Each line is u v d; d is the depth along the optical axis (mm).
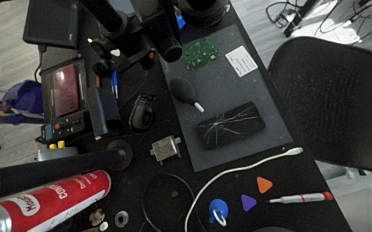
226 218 275
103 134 280
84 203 257
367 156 421
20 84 901
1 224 158
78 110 370
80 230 315
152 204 302
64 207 220
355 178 788
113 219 308
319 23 1062
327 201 255
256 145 289
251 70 320
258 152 286
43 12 393
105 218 311
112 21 187
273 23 1120
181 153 313
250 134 295
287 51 535
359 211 628
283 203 265
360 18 1022
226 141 292
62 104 372
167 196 300
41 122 958
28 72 1436
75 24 416
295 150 273
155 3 195
